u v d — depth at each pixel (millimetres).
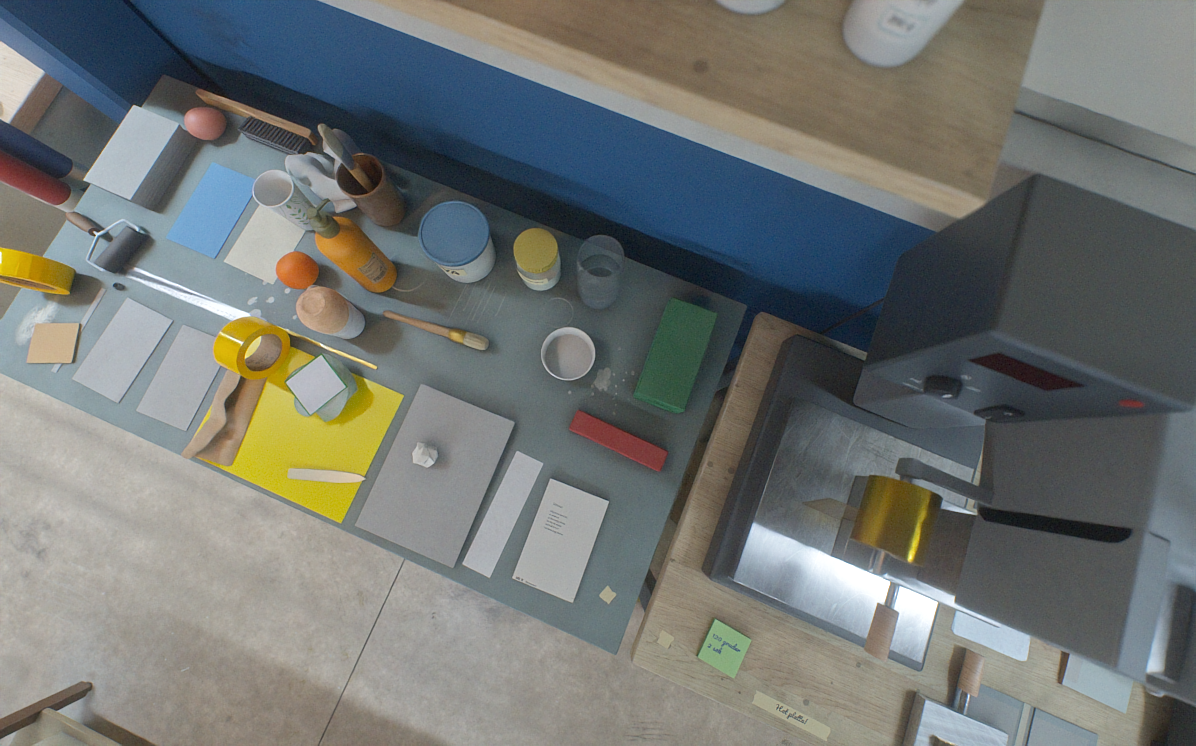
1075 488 383
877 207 538
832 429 754
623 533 807
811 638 778
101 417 841
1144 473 341
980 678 741
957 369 402
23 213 1030
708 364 859
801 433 753
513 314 875
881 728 755
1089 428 392
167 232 903
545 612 785
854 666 771
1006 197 375
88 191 918
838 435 752
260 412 842
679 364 796
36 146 896
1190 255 343
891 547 423
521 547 803
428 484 809
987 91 275
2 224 1005
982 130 271
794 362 798
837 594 710
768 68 278
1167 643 343
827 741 752
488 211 911
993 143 269
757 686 766
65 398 847
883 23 254
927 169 267
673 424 840
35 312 875
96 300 879
